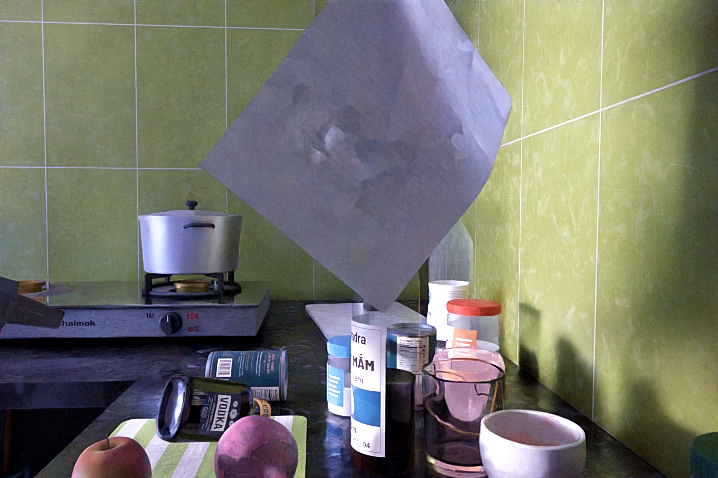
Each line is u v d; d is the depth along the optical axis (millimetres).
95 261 1560
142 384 813
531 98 868
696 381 494
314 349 1027
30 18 1516
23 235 1542
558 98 773
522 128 906
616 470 547
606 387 646
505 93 374
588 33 689
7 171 1531
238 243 1212
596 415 668
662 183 543
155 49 1544
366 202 512
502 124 399
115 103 1543
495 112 401
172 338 1112
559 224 769
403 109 505
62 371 878
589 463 562
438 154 499
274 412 702
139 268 1570
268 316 1353
